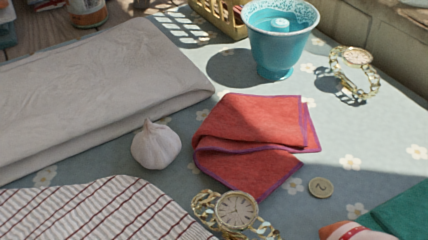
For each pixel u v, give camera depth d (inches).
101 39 21.78
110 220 13.53
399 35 18.38
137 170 15.39
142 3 25.88
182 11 25.05
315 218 13.45
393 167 14.95
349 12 20.67
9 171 14.87
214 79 19.56
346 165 15.13
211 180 14.88
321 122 16.97
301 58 20.62
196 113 17.73
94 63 20.04
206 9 22.63
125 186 14.60
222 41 22.16
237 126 16.09
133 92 16.86
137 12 26.00
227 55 21.09
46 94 18.27
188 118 17.51
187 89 17.47
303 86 18.86
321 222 13.32
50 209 13.94
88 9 23.72
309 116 17.13
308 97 18.24
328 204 13.85
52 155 15.50
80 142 15.96
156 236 13.00
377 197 13.97
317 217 13.48
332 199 14.00
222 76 19.71
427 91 18.17
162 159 14.39
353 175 14.76
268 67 18.45
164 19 24.36
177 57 19.32
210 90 18.05
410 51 18.17
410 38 17.91
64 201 14.18
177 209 13.77
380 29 19.27
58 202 14.16
